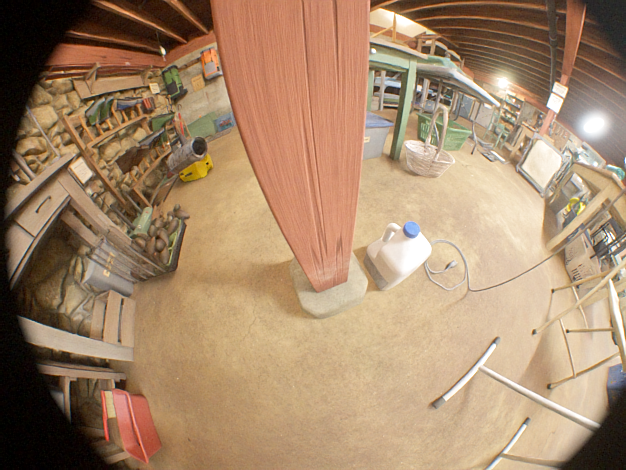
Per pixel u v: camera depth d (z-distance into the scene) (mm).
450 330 371
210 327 379
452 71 443
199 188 923
